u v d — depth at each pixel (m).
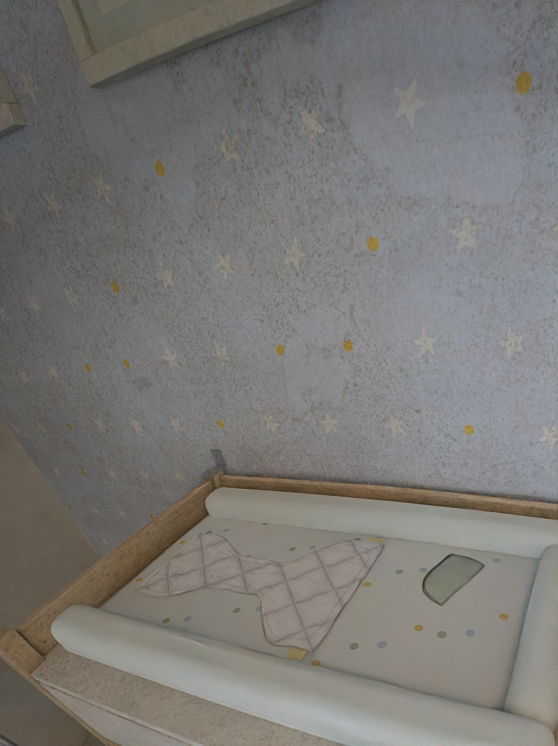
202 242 0.572
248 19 0.373
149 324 0.697
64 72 0.457
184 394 0.786
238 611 0.607
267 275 0.582
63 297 0.706
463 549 0.671
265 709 0.457
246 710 0.490
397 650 0.530
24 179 0.570
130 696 0.535
